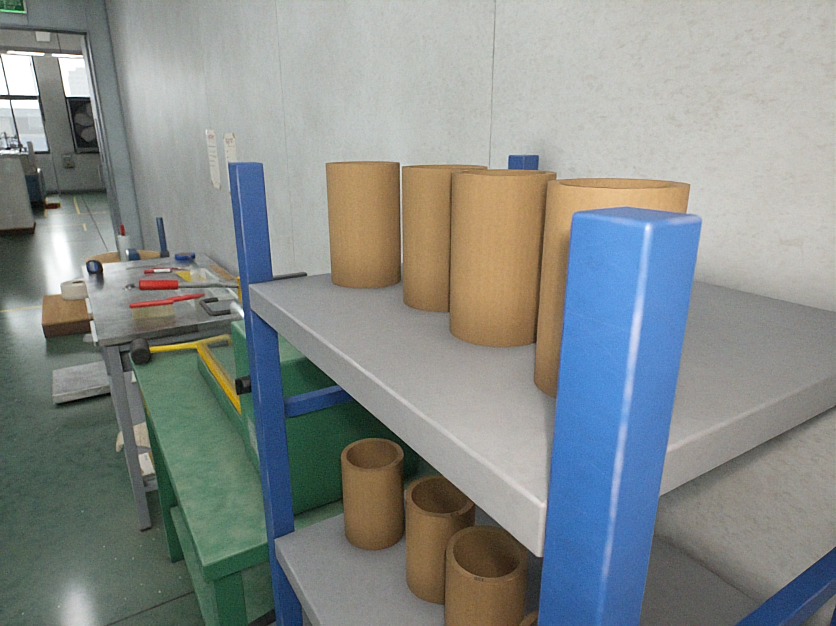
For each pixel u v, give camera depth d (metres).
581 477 0.258
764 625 0.439
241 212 0.694
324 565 0.792
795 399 0.414
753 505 0.731
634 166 0.797
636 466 0.245
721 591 0.744
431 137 1.213
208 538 1.007
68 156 15.833
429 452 0.379
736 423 0.374
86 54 6.118
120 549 2.176
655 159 0.767
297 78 1.794
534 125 0.948
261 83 2.098
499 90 1.007
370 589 0.750
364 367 0.457
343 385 0.494
